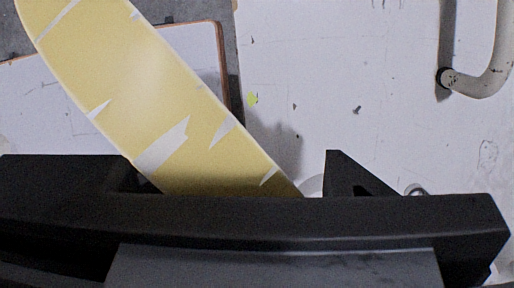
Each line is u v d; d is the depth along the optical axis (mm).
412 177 445
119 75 50
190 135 54
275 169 63
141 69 50
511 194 438
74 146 479
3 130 483
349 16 376
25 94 454
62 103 454
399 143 429
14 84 450
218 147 56
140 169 54
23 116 469
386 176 448
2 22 1174
